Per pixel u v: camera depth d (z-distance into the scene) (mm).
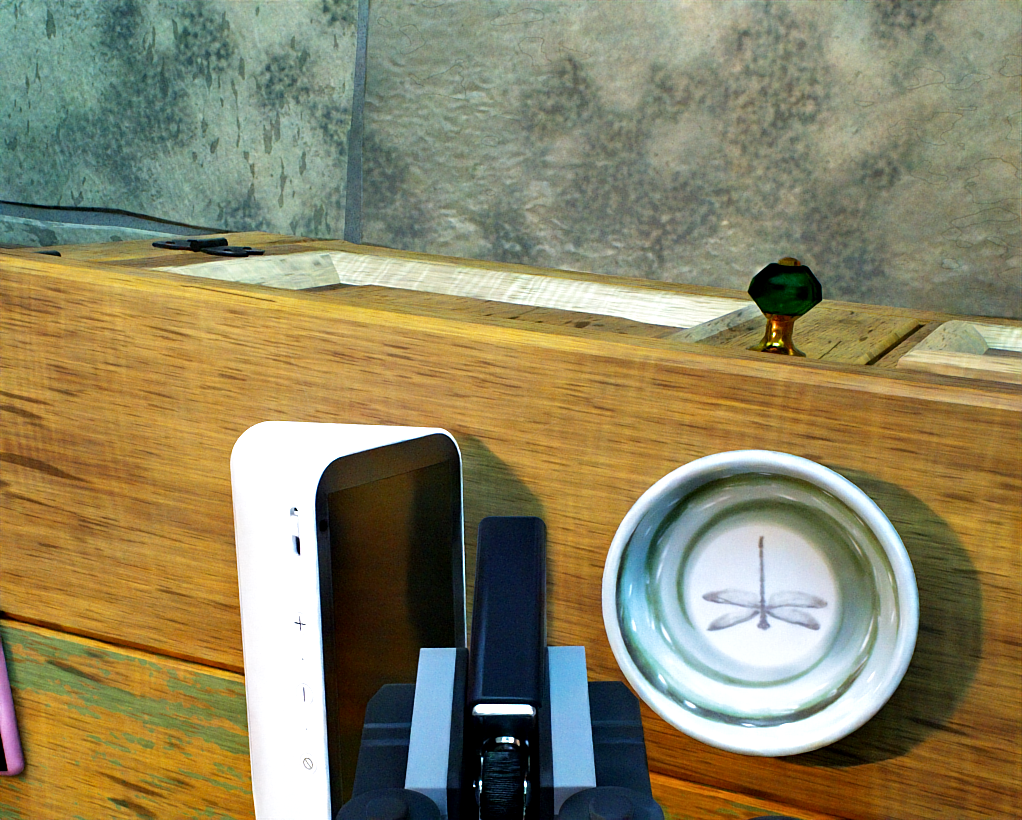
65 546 591
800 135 960
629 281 912
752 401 470
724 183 986
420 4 1035
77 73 1154
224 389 544
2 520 600
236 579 564
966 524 455
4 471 594
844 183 957
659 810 174
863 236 961
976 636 462
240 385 541
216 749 589
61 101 1166
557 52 1007
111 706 604
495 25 1019
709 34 966
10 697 618
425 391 513
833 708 469
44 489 588
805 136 959
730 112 973
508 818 190
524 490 508
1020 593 454
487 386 504
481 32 1024
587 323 720
